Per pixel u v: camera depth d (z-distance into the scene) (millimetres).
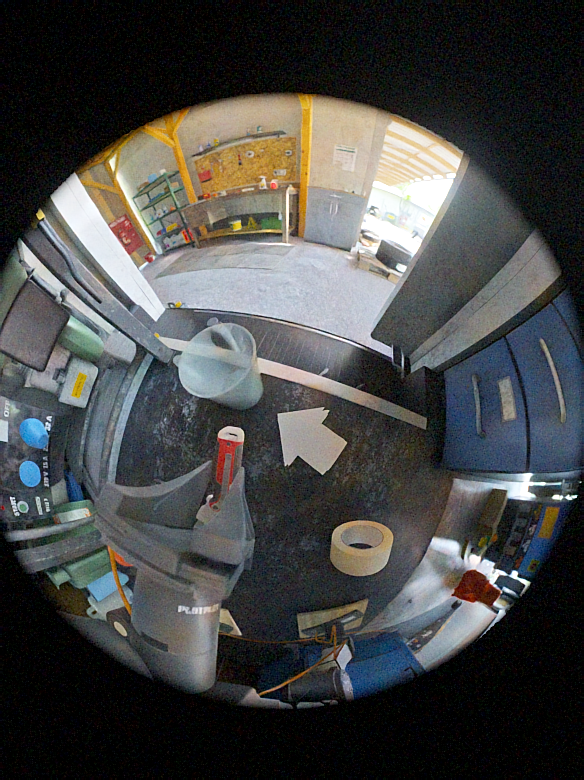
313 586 180
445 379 262
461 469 154
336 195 640
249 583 186
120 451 272
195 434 286
